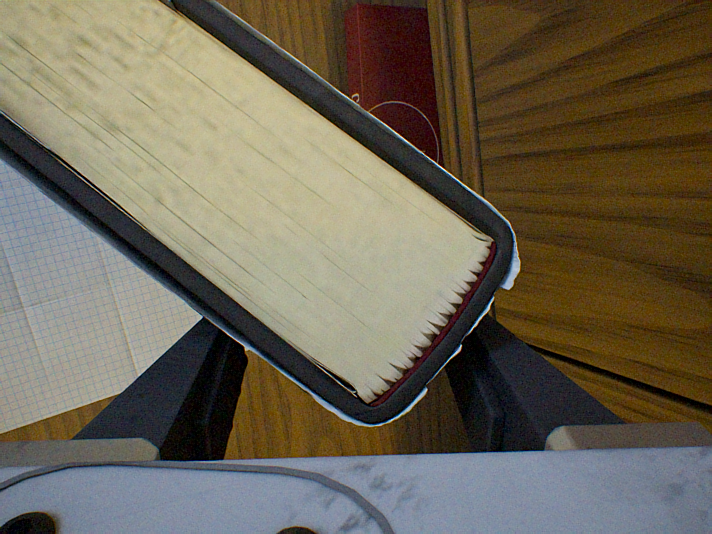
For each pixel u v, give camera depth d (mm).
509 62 238
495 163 260
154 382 75
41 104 87
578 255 227
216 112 87
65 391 377
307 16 417
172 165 85
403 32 380
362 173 85
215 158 85
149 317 394
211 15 86
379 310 81
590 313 228
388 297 81
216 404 80
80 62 88
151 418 67
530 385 73
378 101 378
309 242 83
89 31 89
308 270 82
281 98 87
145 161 86
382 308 81
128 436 63
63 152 86
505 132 249
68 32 89
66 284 370
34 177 86
